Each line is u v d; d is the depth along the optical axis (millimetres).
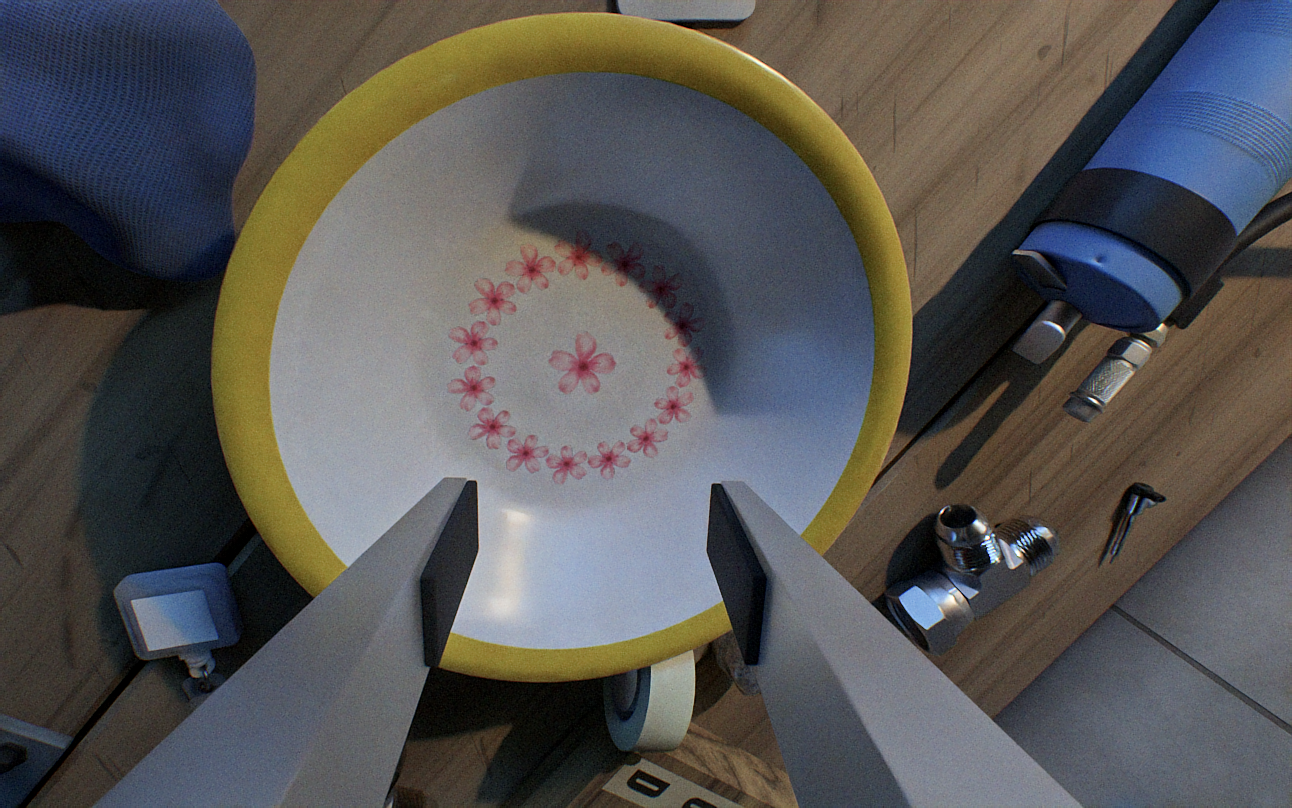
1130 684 341
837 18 215
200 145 171
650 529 245
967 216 253
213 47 165
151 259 178
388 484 206
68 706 232
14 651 221
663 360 236
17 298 186
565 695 288
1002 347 286
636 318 228
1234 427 336
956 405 287
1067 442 310
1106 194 222
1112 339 294
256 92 183
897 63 225
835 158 181
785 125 176
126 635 228
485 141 171
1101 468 322
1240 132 207
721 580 105
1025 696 374
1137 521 343
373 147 154
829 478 226
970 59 231
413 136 158
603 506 249
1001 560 288
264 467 173
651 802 278
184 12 158
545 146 181
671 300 229
